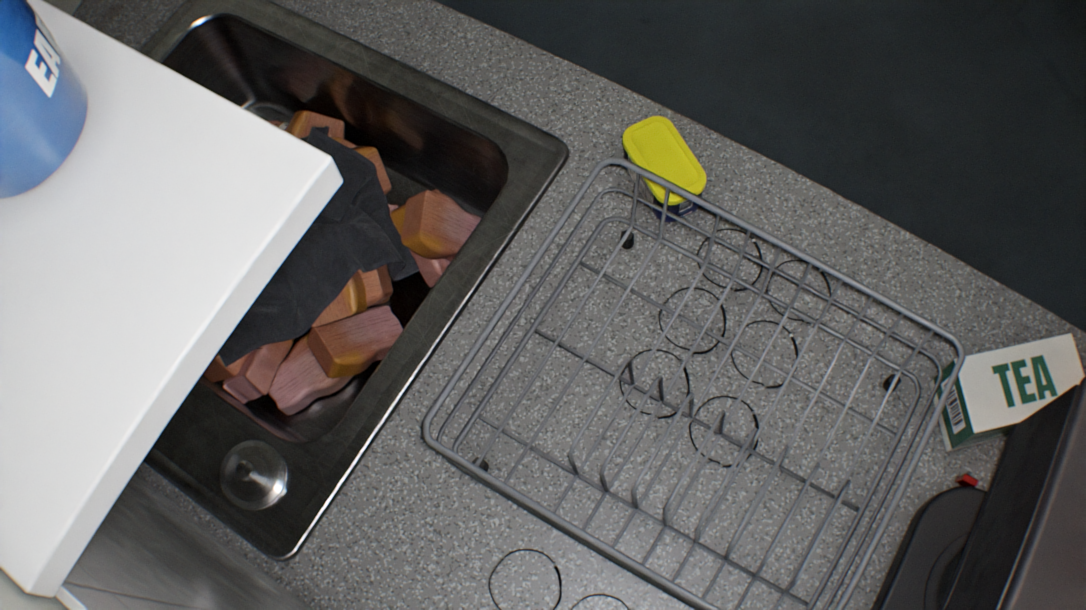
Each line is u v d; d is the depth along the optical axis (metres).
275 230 0.370
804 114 2.020
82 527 0.337
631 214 0.891
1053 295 1.820
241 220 0.372
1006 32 2.083
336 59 1.035
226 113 0.393
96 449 0.339
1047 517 0.479
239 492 0.846
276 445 0.869
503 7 2.181
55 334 0.359
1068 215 1.888
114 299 0.363
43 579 0.325
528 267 0.788
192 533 0.754
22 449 0.340
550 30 2.145
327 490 0.848
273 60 1.117
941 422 0.831
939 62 2.056
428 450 0.862
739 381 0.868
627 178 0.956
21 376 0.352
